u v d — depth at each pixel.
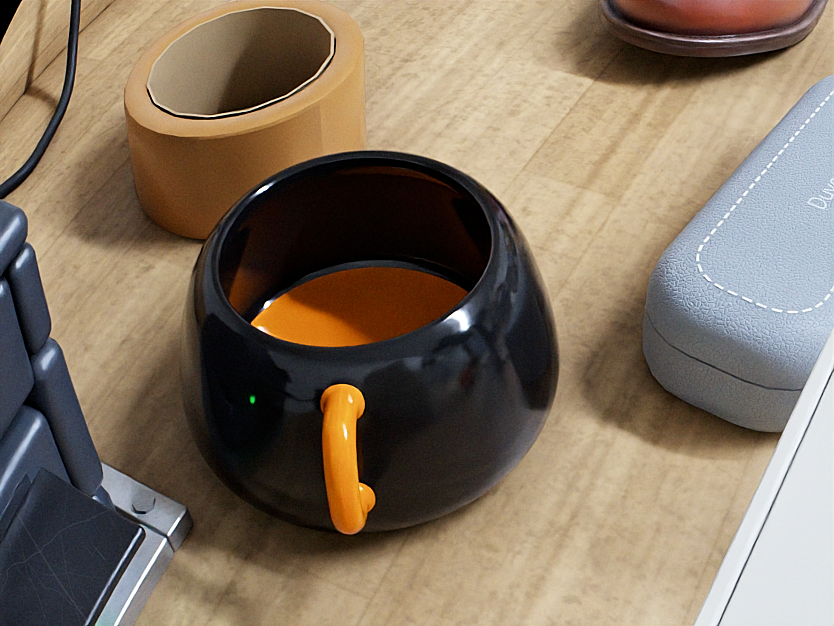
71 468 0.244
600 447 0.346
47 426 0.227
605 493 0.335
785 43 0.501
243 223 0.297
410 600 0.298
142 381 0.324
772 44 0.492
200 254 0.285
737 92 0.485
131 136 0.345
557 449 0.342
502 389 0.299
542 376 0.318
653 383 0.367
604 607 0.310
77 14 0.391
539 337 0.314
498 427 0.302
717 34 0.470
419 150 0.422
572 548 0.321
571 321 0.378
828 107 0.412
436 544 0.312
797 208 0.368
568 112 0.454
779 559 0.117
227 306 0.270
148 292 0.349
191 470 0.308
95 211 0.368
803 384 0.342
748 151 0.458
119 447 0.306
